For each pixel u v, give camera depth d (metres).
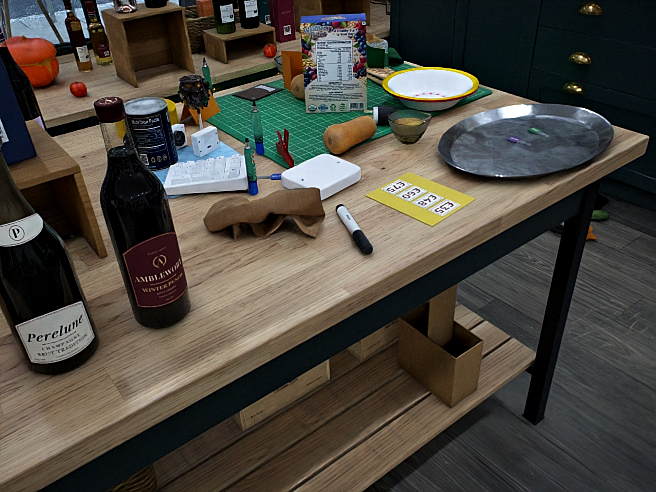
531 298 2.127
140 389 0.703
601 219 2.519
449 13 2.973
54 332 0.692
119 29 2.604
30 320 0.674
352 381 1.563
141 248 0.713
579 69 2.537
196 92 1.236
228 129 1.318
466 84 1.384
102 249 0.922
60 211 1.056
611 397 1.750
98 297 0.850
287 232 0.969
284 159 1.177
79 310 0.711
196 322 0.796
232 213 0.935
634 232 2.440
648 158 2.454
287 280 0.863
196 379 0.716
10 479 0.616
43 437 0.653
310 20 1.274
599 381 1.801
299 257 0.910
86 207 0.877
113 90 2.715
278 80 1.571
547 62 2.644
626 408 1.716
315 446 1.402
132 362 0.740
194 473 1.358
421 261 0.901
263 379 0.886
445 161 1.153
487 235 0.986
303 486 1.318
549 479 1.541
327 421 1.466
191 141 1.281
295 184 1.060
